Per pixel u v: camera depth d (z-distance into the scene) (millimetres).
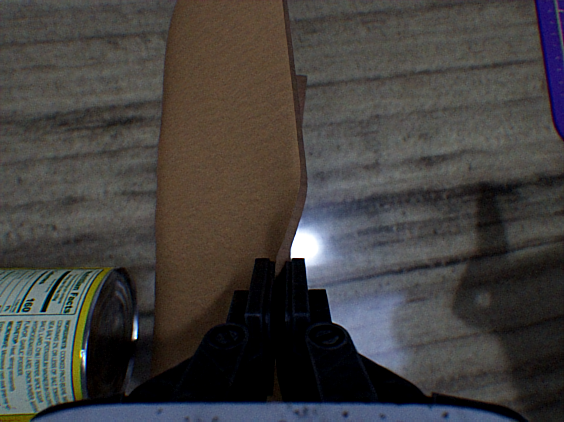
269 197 163
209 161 185
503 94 281
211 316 180
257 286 118
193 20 192
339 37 277
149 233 244
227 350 92
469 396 245
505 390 247
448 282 255
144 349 233
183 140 195
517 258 262
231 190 178
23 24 259
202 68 186
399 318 249
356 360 88
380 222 258
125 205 246
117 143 252
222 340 97
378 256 254
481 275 258
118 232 243
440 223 261
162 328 198
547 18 291
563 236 267
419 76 277
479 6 291
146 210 246
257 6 165
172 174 201
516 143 275
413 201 262
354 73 274
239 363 88
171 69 205
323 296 126
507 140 275
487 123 276
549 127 280
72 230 241
